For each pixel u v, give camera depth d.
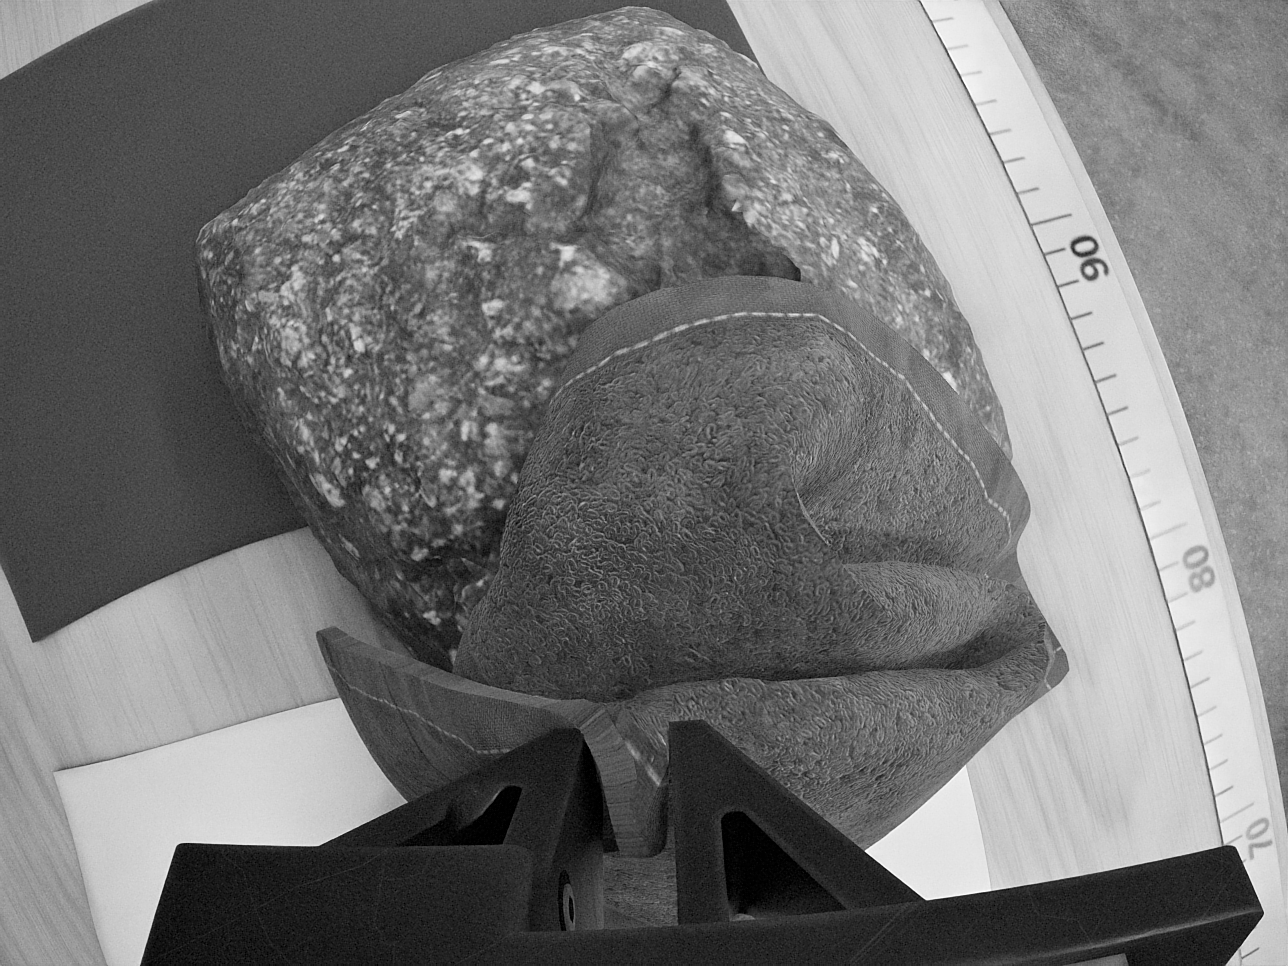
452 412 0.175
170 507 0.248
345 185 0.185
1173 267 1.127
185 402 0.250
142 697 0.247
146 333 0.249
